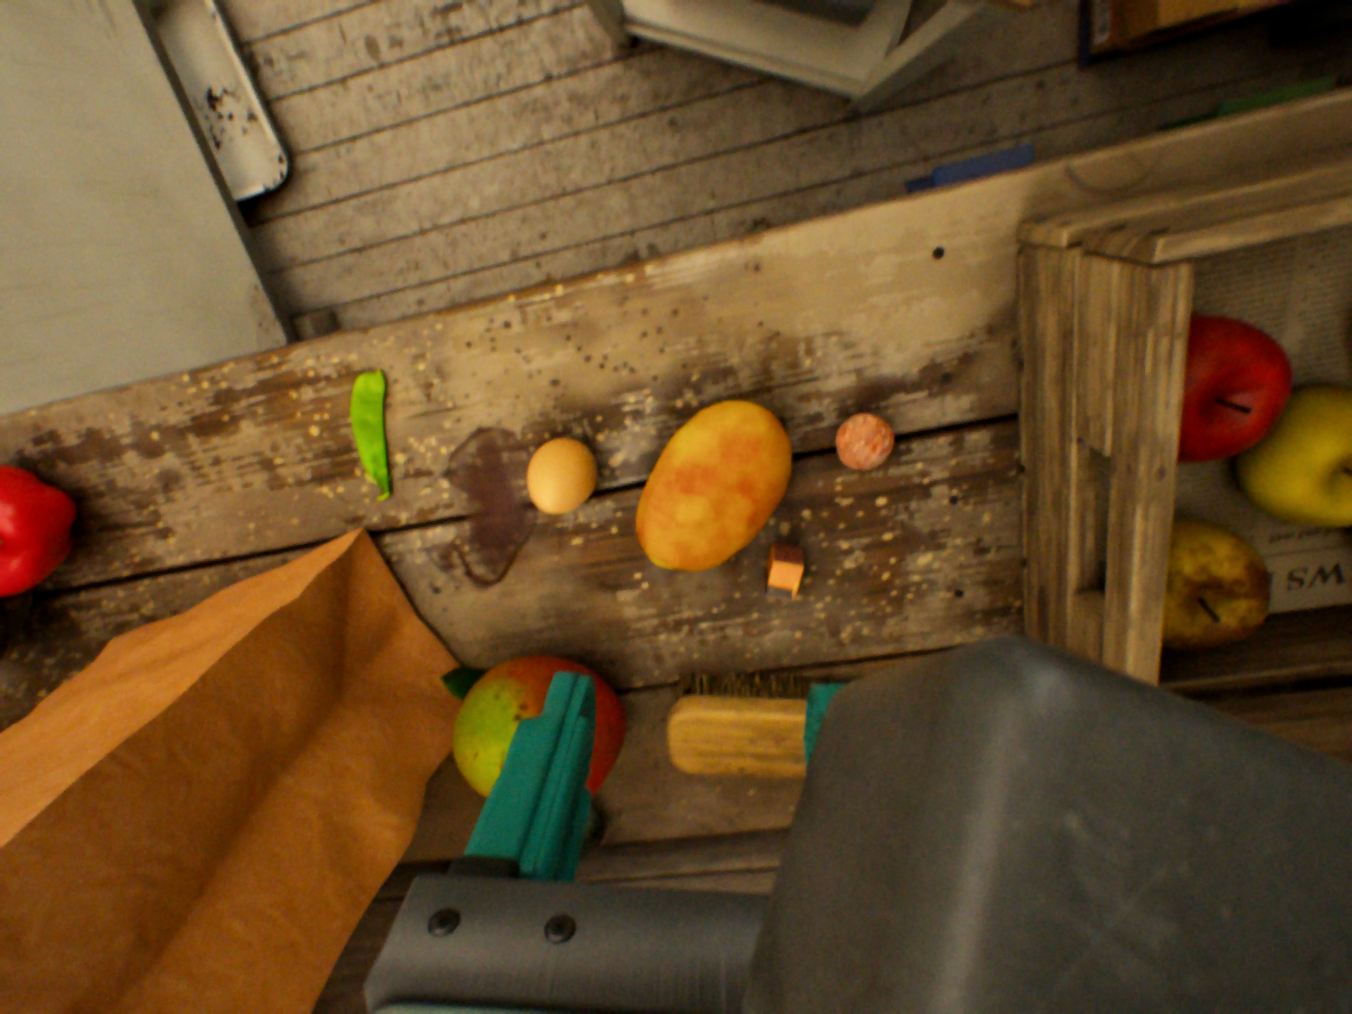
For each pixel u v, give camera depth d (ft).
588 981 0.310
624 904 0.349
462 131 3.753
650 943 0.328
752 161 3.700
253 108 3.777
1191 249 0.775
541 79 3.615
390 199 3.938
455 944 0.326
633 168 3.762
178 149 3.373
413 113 3.735
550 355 1.338
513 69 3.606
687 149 3.700
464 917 0.340
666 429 1.384
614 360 1.331
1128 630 1.011
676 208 3.833
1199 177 1.119
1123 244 0.846
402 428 1.432
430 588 1.604
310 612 1.333
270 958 1.019
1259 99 2.156
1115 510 0.984
